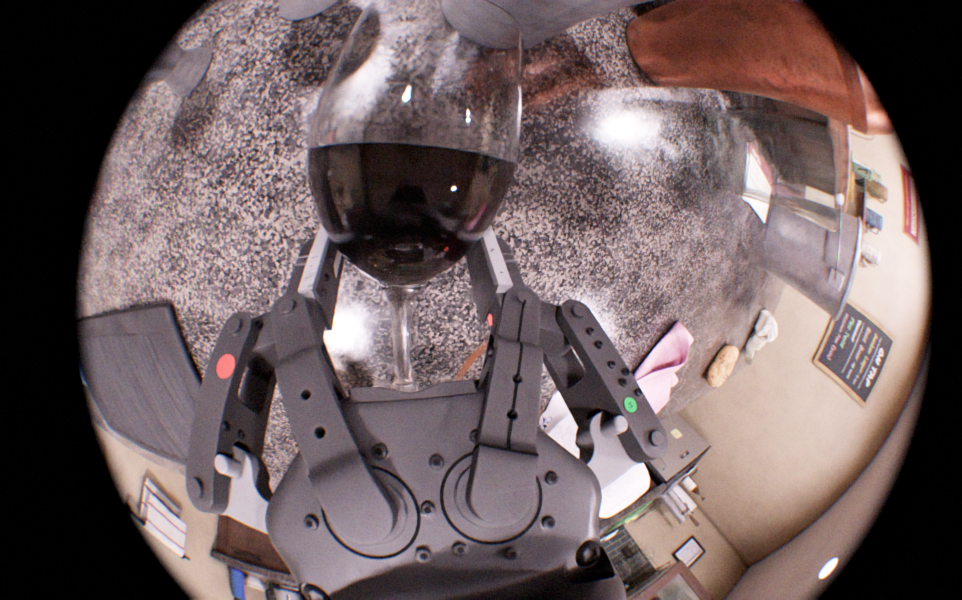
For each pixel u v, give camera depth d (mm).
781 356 1079
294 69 63
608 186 156
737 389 1392
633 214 173
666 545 1205
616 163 150
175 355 79
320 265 73
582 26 97
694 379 377
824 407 689
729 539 1045
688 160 170
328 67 72
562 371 95
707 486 1457
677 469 1281
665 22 70
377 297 136
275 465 156
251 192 84
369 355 149
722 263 256
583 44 104
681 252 213
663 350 257
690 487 1410
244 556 373
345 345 140
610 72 118
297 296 63
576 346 82
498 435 52
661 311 238
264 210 91
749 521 955
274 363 62
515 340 74
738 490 1171
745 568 708
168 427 82
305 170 93
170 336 74
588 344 80
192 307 85
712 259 242
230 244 88
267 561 439
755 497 1003
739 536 971
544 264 165
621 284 199
